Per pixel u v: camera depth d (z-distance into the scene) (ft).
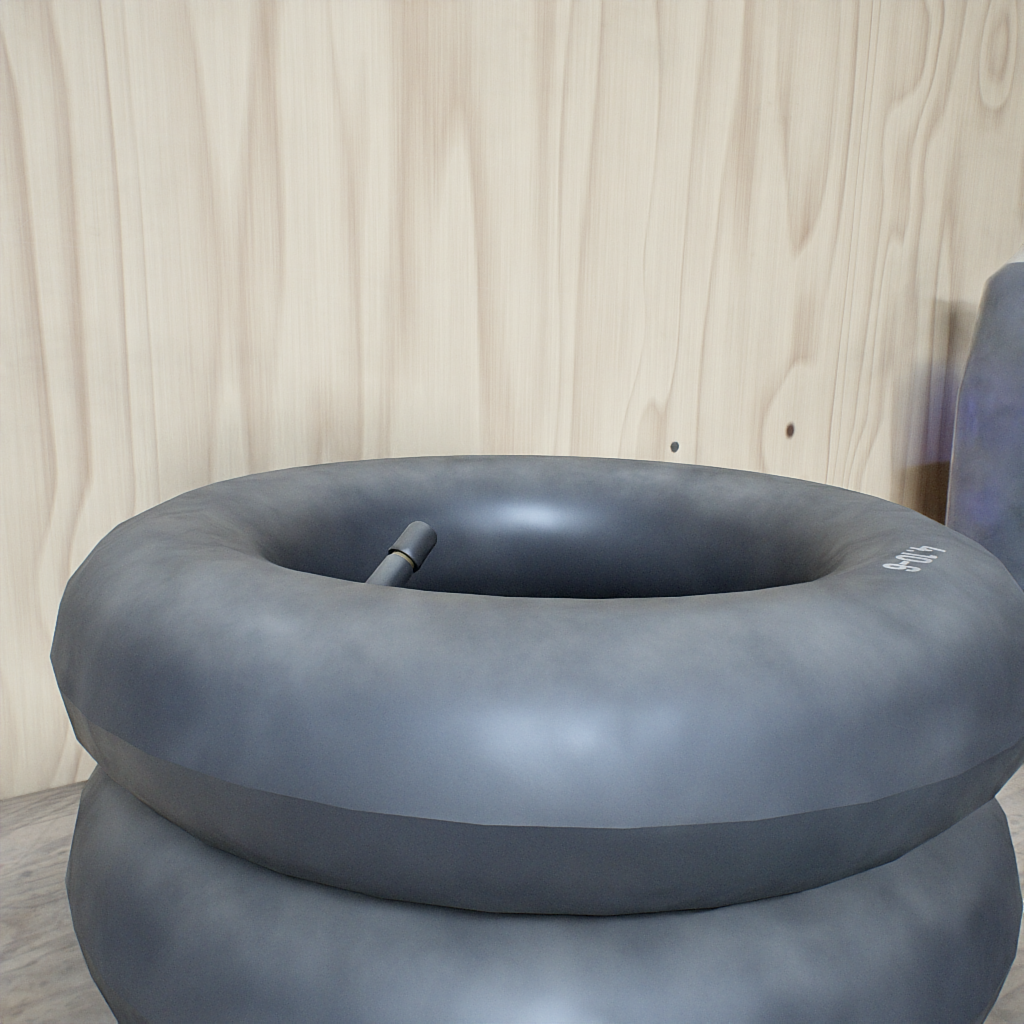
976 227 2.479
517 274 1.747
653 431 1.992
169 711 0.741
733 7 1.918
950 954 0.822
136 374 1.416
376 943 0.752
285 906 0.791
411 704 0.676
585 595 1.499
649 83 1.837
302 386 1.558
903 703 0.724
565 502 1.461
